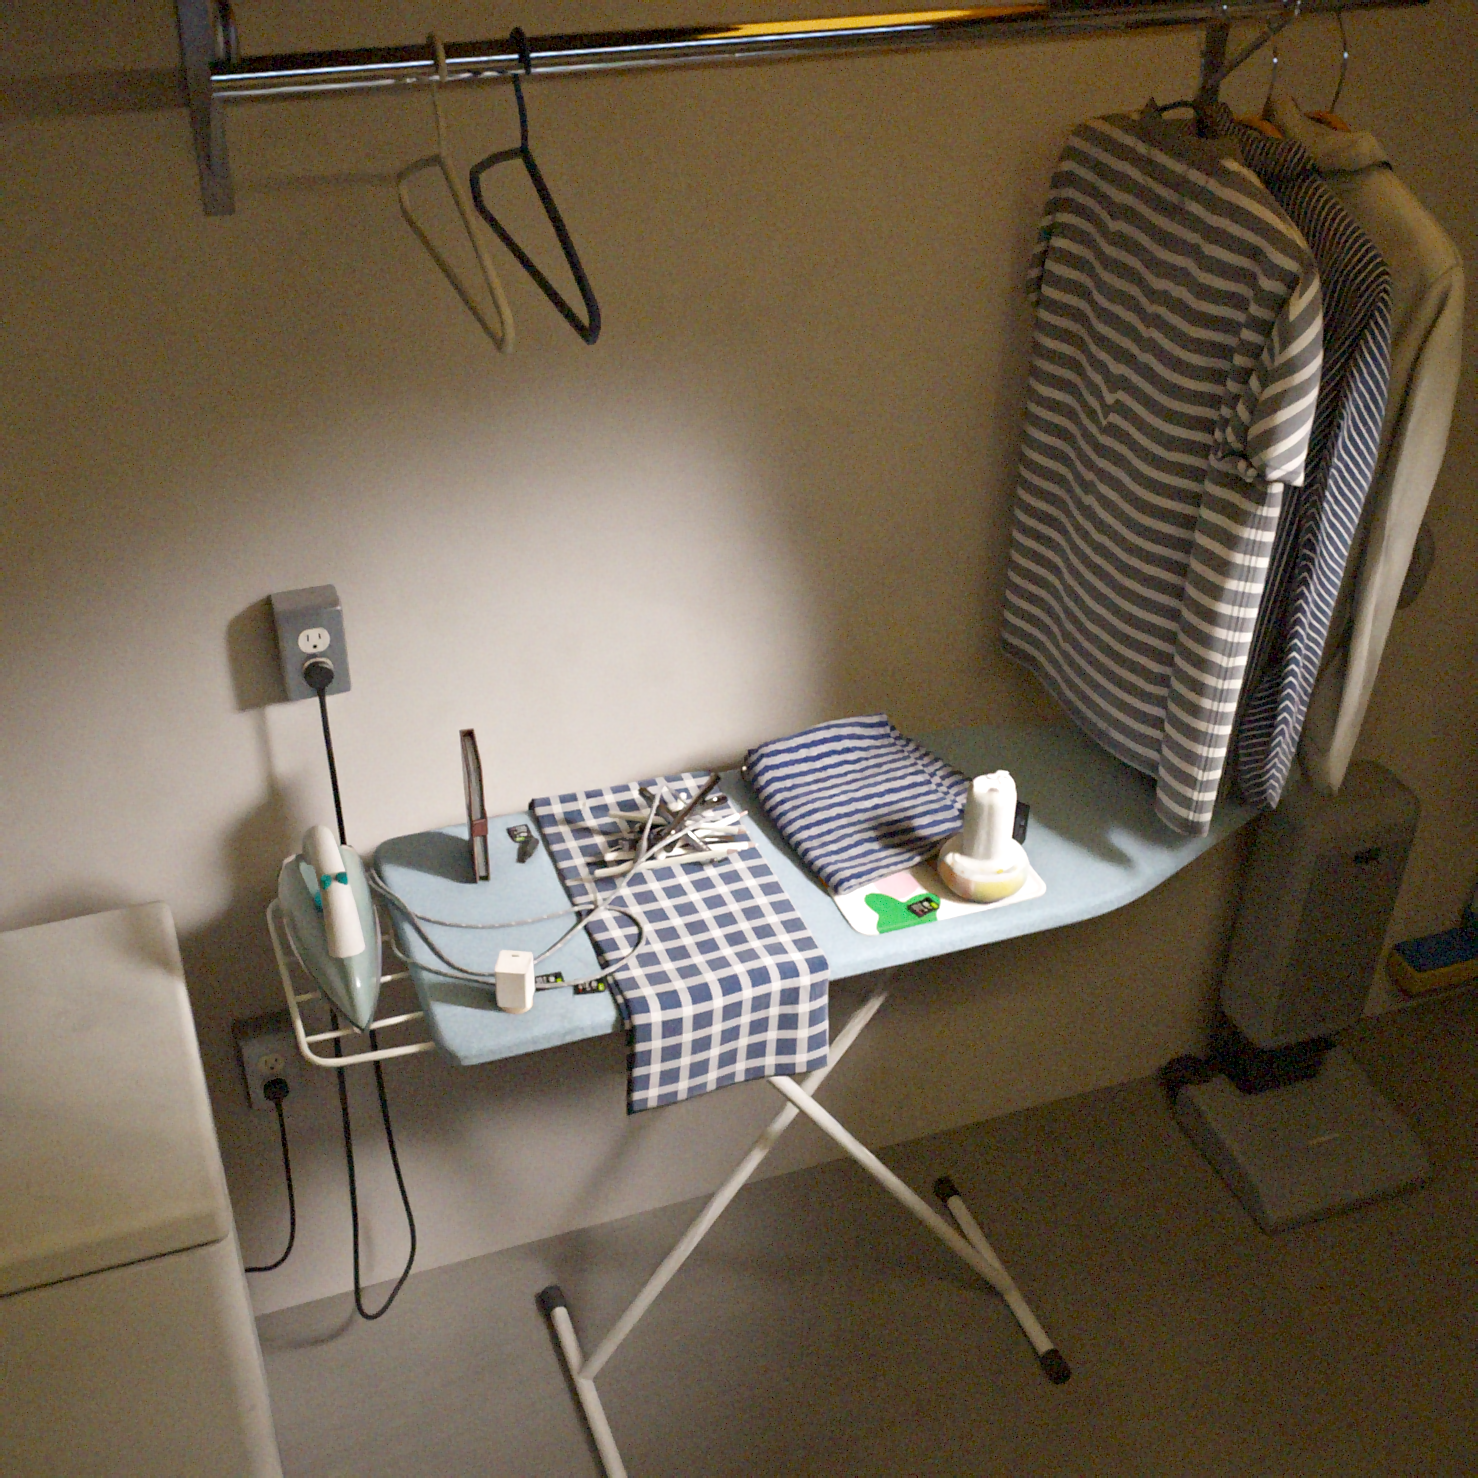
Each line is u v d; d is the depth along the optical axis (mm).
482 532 2062
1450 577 2650
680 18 1831
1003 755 2256
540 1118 2592
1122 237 1871
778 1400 2497
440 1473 2397
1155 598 1970
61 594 1927
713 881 2034
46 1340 1699
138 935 1993
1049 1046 2903
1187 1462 2425
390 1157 2530
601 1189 2716
